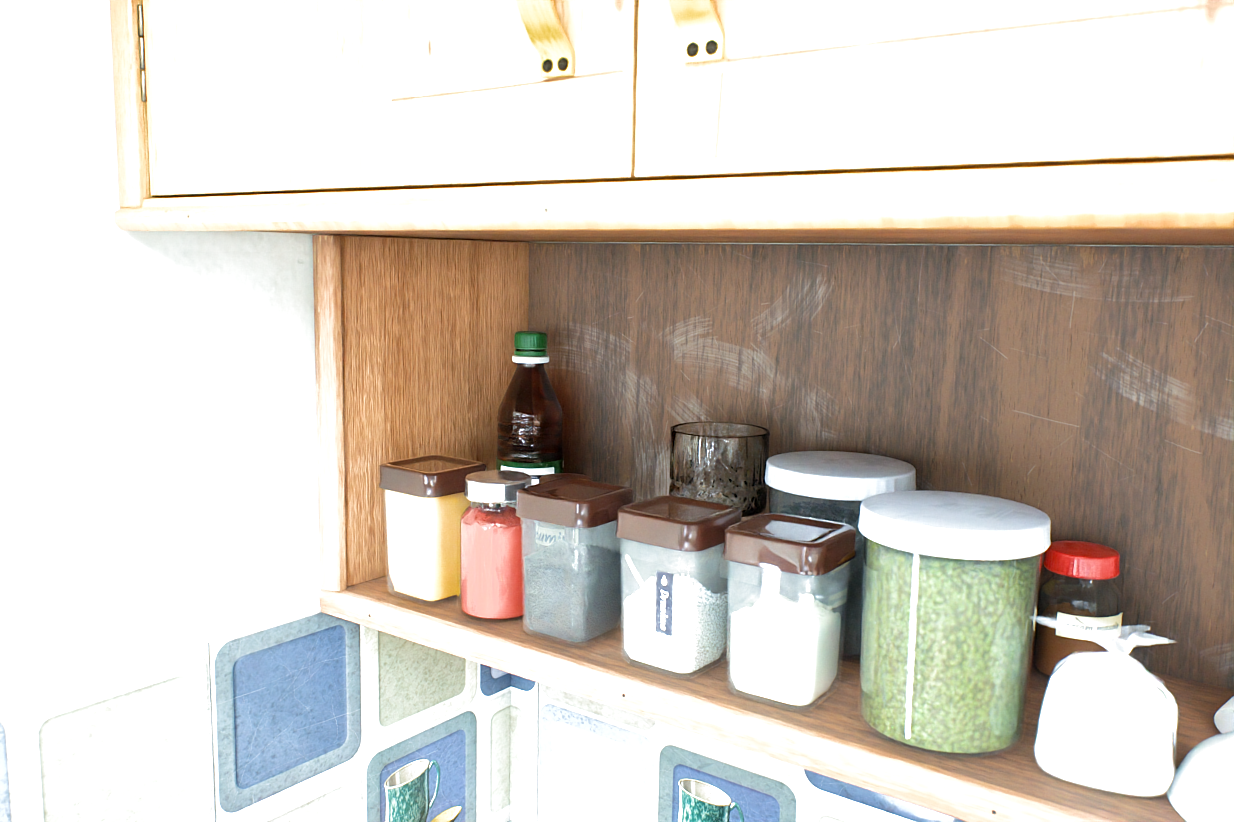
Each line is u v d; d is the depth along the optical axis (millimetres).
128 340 769
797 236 686
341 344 885
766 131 454
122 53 727
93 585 766
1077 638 720
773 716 675
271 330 865
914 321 839
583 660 763
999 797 582
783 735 659
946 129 409
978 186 398
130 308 768
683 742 1016
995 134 398
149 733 809
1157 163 364
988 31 396
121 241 757
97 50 730
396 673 1008
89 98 729
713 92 468
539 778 1136
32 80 698
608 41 498
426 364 971
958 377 823
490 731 1127
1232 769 548
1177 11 359
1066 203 376
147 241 773
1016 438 801
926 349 835
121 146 740
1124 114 372
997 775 602
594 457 1045
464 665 1084
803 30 440
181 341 802
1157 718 572
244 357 847
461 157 561
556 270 1049
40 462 727
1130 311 746
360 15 596
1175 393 734
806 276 890
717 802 1001
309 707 928
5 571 716
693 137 476
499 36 537
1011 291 792
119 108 737
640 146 493
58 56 710
